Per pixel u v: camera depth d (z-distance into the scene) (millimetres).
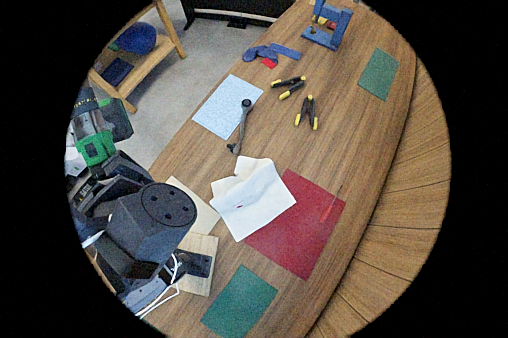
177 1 2203
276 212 609
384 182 674
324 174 652
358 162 663
